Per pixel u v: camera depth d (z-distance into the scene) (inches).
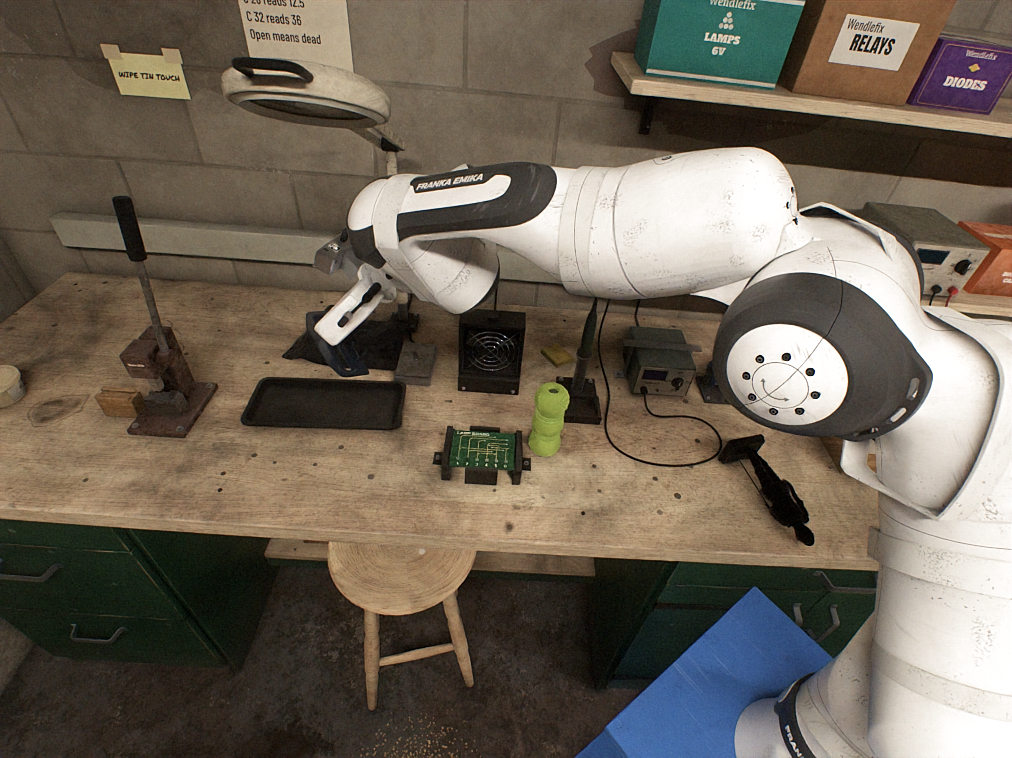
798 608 43.20
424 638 63.12
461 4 38.32
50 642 51.89
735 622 30.49
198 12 38.71
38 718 53.18
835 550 36.02
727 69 32.92
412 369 45.07
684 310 56.31
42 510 33.23
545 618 66.24
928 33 31.10
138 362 35.51
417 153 45.65
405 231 19.19
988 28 38.49
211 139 44.99
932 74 33.33
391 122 43.95
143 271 33.39
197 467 36.79
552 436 38.52
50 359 43.77
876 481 14.76
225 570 53.56
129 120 43.94
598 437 42.34
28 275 54.37
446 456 37.45
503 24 39.14
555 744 55.86
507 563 64.77
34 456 36.22
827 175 46.31
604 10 38.44
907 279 13.01
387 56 40.66
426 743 54.94
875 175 46.21
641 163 15.61
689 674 28.08
